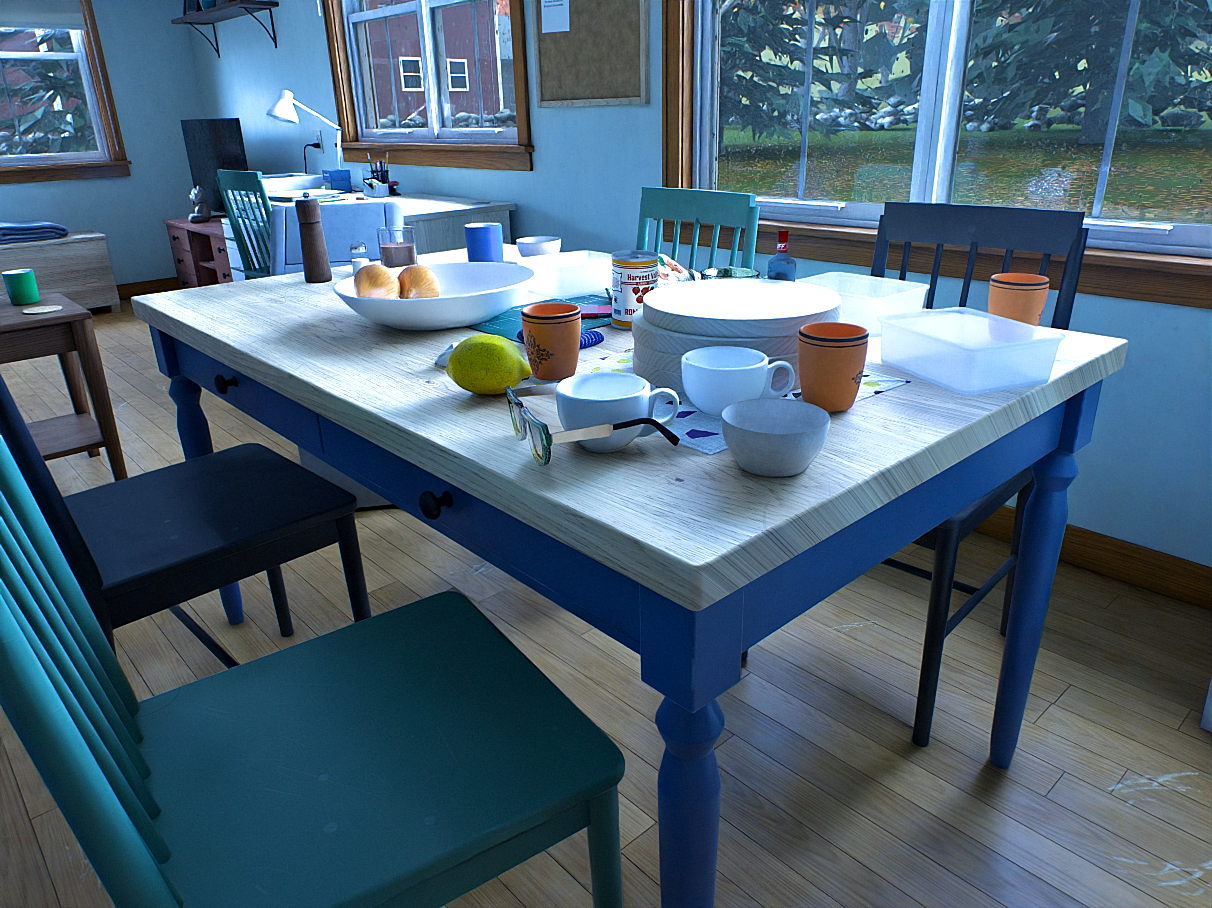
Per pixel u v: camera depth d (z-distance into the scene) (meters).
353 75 4.102
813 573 0.827
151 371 3.906
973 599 1.563
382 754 0.873
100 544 1.326
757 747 1.513
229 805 0.814
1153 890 1.220
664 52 2.569
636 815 1.375
